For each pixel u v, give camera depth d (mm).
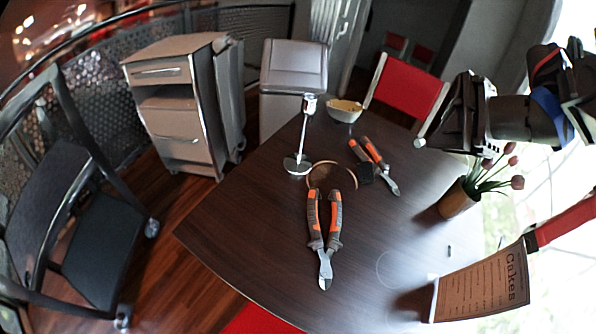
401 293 281
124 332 465
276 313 243
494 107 142
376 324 243
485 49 1018
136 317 559
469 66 1227
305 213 368
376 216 385
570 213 126
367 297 275
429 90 850
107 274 520
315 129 542
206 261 276
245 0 1897
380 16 2463
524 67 646
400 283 294
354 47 1778
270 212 358
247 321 403
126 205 786
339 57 1647
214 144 1010
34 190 228
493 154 178
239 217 341
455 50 1222
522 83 701
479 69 1176
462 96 183
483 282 180
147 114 770
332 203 367
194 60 599
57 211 250
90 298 392
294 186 406
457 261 327
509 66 842
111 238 642
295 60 869
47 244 182
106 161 493
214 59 608
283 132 513
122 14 494
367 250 334
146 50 612
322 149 492
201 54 641
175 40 706
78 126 325
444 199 399
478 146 164
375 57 2601
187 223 311
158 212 998
